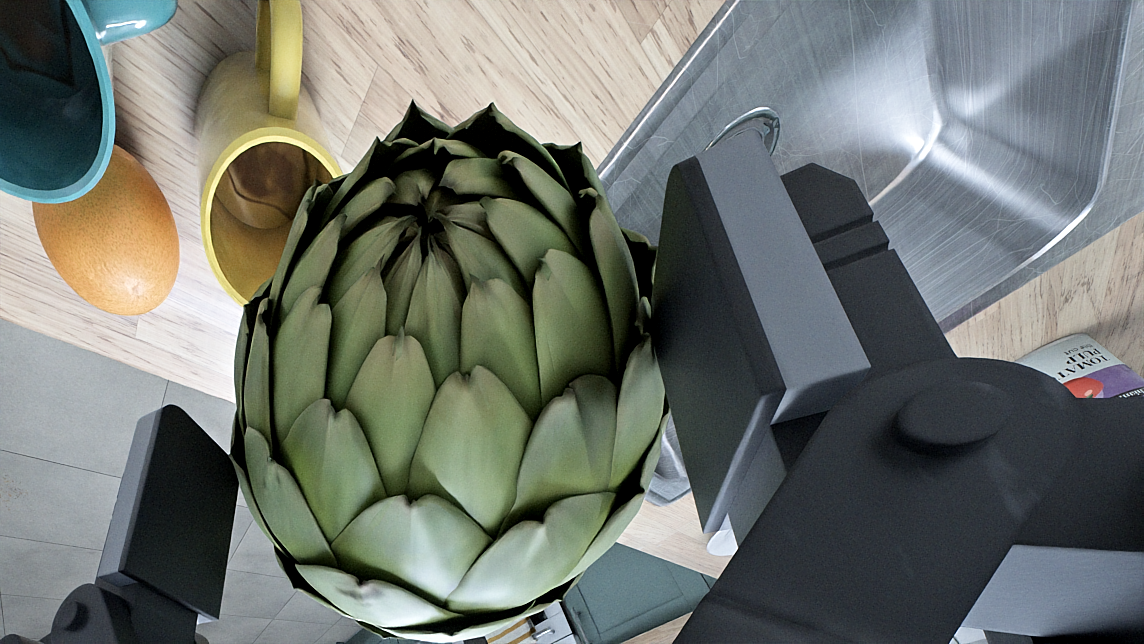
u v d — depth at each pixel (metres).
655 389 0.069
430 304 0.051
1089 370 0.546
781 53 0.402
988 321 0.515
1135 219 0.433
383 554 0.075
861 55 0.414
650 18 0.256
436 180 0.054
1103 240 0.448
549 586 0.086
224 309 0.348
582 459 0.065
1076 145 0.384
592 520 0.075
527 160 0.054
